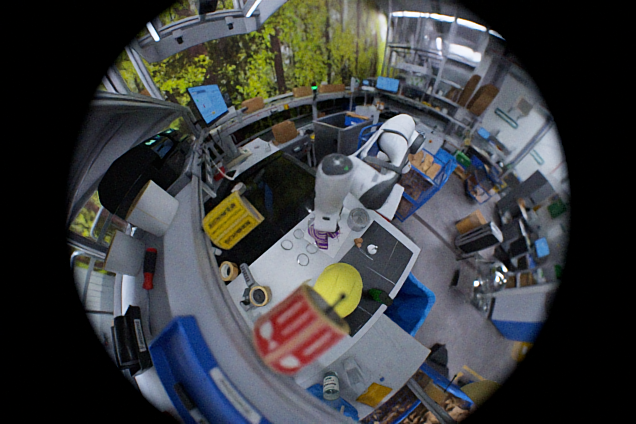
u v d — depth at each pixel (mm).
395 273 478
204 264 129
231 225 193
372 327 367
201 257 132
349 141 1566
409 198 1127
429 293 549
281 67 1192
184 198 214
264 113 1318
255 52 763
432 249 1355
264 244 608
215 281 134
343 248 573
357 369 256
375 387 173
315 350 82
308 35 840
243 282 498
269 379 53
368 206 275
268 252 583
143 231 156
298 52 1080
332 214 321
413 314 556
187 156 321
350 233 611
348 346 325
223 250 593
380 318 384
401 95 1686
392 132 271
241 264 520
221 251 587
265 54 867
